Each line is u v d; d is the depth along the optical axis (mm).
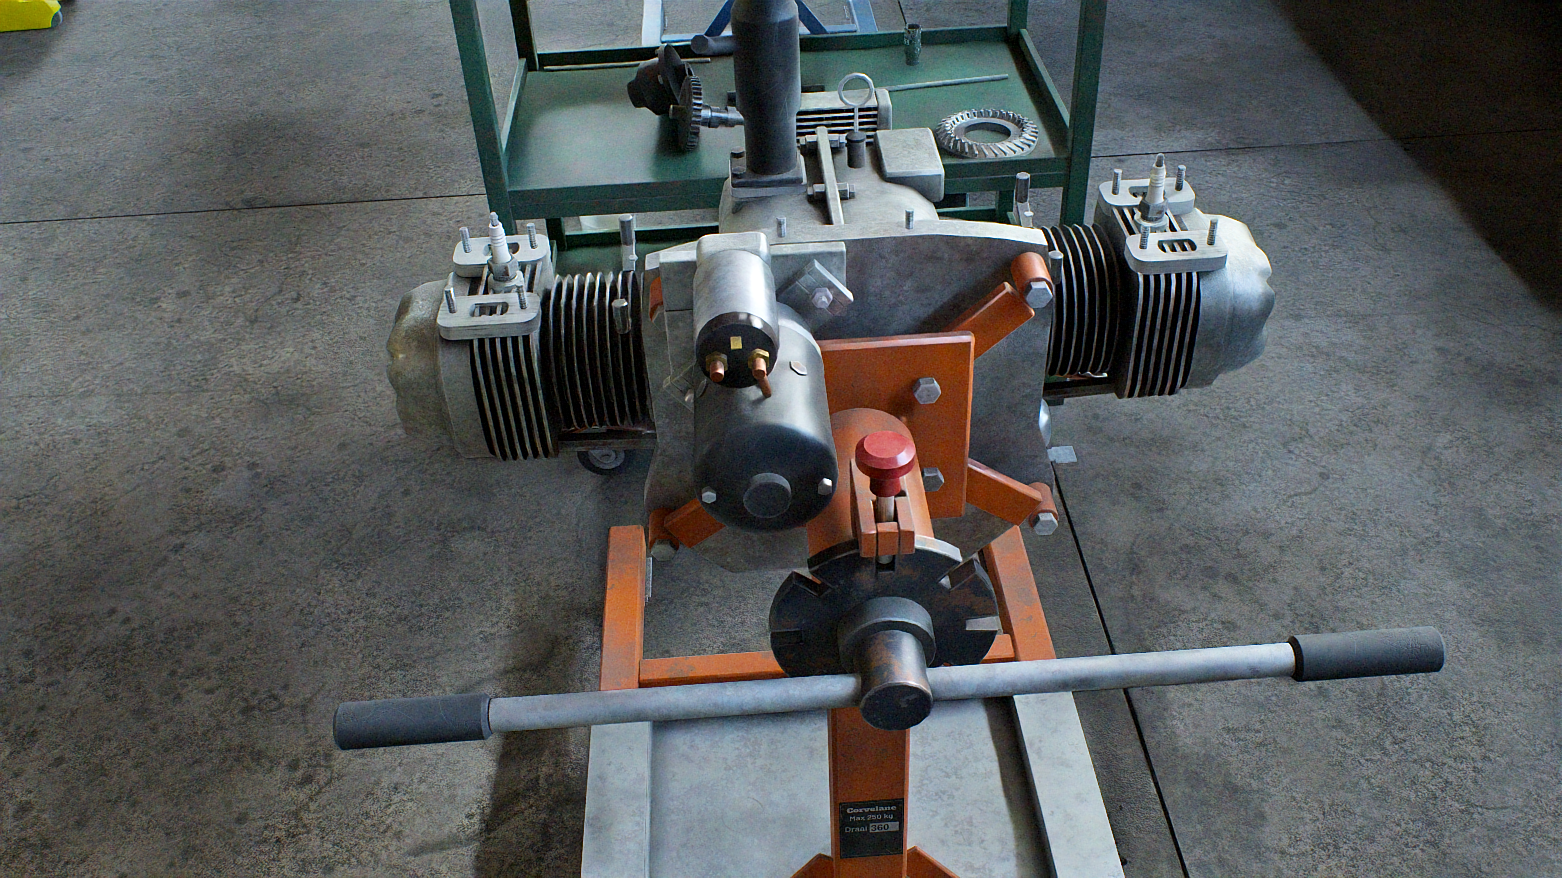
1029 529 2185
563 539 2206
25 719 1949
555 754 1866
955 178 1961
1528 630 1980
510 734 1896
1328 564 2100
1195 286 1078
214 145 3383
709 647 2011
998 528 1132
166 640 2061
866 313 993
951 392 983
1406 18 3737
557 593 2110
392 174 3227
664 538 1069
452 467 2361
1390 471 2265
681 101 2058
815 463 795
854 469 831
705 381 841
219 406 2525
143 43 3920
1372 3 3828
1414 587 2055
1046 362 1139
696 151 2058
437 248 2949
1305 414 2391
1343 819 1740
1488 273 2724
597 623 2057
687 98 2019
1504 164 3072
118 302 2823
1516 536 2133
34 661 2037
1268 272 1115
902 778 1069
